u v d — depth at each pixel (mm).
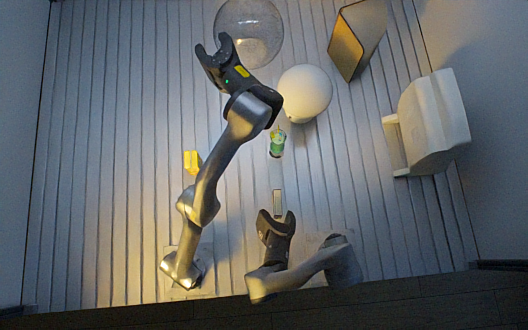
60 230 1082
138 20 1306
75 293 1030
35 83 1192
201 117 1196
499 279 1786
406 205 1117
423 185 1136
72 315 1715
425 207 1128
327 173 1144
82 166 1142
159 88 1225
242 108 570
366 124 1195
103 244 1071
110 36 1285
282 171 1145
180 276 901
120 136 1173
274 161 1154
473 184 1075
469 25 1022
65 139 1168
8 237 998
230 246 1086
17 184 1057
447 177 1146
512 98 879
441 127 876
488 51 951
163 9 1321
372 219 1115
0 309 913
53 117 1190
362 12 1074
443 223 1110
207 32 1294
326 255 603
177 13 1317
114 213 1100
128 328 1702
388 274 1056
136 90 1222
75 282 1039
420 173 1115
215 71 703
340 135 1183
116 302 1024
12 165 1042
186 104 1209
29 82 1159
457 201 1122
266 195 1121
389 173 1147
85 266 1052
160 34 1289
